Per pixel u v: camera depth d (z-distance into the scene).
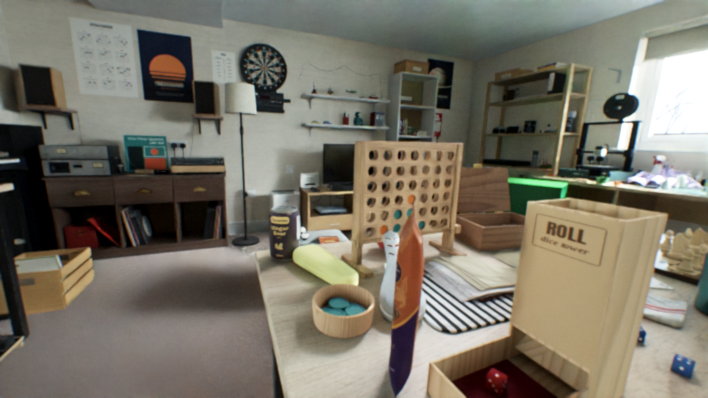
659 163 2.171
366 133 3.485
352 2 2.347
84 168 2.216
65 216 2.342
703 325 0.434
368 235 0.610
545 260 0.302
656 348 0.381
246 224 2.858
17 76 2.284
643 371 0.341
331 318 0.378
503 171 0.890
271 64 2.921
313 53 3.085
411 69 3.232
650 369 0.344
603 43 2.557
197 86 2.545
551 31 2.829
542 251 0.304
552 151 3.004
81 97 2.450
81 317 1.620
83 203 2.245
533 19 2.574
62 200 2.194
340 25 2.813
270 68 2.924
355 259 0.594
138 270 2.210
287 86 3.049
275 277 0.552
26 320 1.447
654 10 2.245
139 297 1.837
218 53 2.759
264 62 2.893
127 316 1.640
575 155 2.753
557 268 0.291
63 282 1.671
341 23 2.766
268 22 2.785
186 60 2.674
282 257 0.613
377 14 2.553
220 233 2.706
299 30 2.966
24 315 1.435
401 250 0.256
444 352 0.364
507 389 0.306
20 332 1.420
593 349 0.266
